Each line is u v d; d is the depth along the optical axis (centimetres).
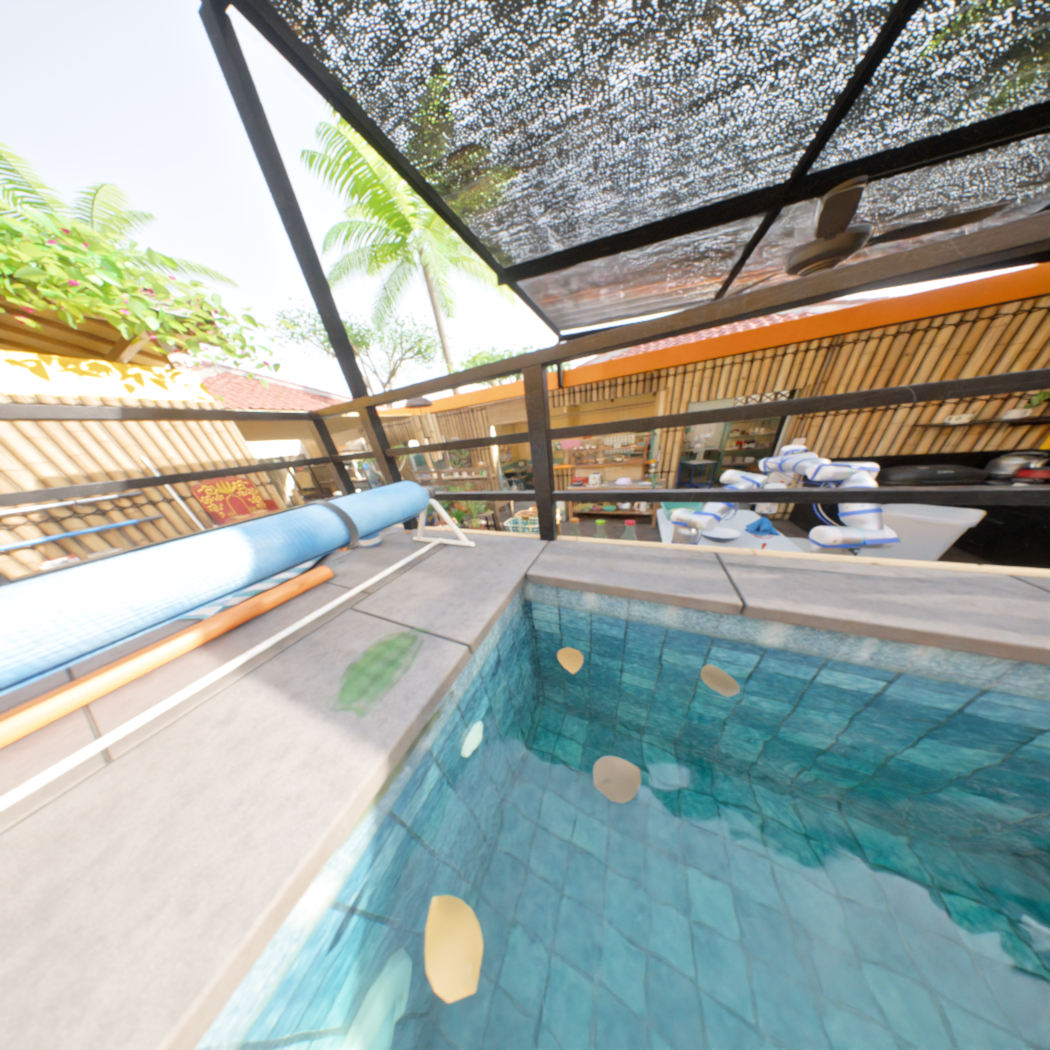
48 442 159.2
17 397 150.1
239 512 237.4
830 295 49.1
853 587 59.2
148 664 57.2
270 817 32.2
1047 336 212.3
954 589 55.2
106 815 34.3
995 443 248.2
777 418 462.0
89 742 44.3
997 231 39.2
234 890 27.0
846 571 64.9
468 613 66.0
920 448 268.8
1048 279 202.2
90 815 34.5
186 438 207.6
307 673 53.3
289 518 59.1
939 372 241.4
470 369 82.4
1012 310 212.6
